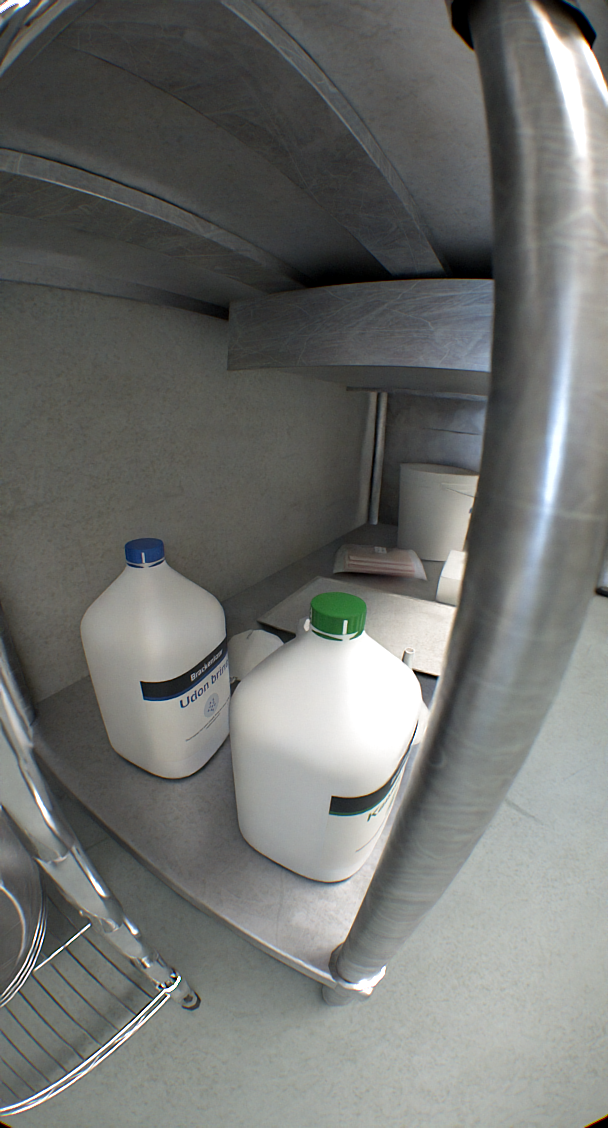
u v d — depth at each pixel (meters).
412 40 0.097
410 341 0.502
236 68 0.118
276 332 0.602
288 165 0.230
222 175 0.268
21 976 0.153
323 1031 0.265
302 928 0.278
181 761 0.437
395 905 0.154
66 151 0.190
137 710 0.405
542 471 0.081
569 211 0.057
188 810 0.405
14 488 0.508
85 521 0.635
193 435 0.814
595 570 0.087
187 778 0.452
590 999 0.229
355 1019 0.279
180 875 0.323
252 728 0.292
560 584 0.086
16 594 0.542
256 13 0.079
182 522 0.846
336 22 0.090
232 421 0.910
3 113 0.119
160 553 0.421
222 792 0.436
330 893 0.315
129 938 0.174
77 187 0.228
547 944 0.335
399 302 0.491
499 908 0.409
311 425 1.231
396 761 0.283
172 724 0.411
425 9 0.069
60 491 0.580
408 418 1.599
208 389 0.816
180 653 0.397
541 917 0.379
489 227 0.324
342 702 0.277
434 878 0.137
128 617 0.393
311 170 0.236
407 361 0.514
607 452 0.074
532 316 0.073
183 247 0.393
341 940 0.266
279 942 0.263
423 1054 0.221
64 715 0.528
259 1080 0.197
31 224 0.298
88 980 0.289
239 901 0.303
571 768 0.656
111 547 0.696
